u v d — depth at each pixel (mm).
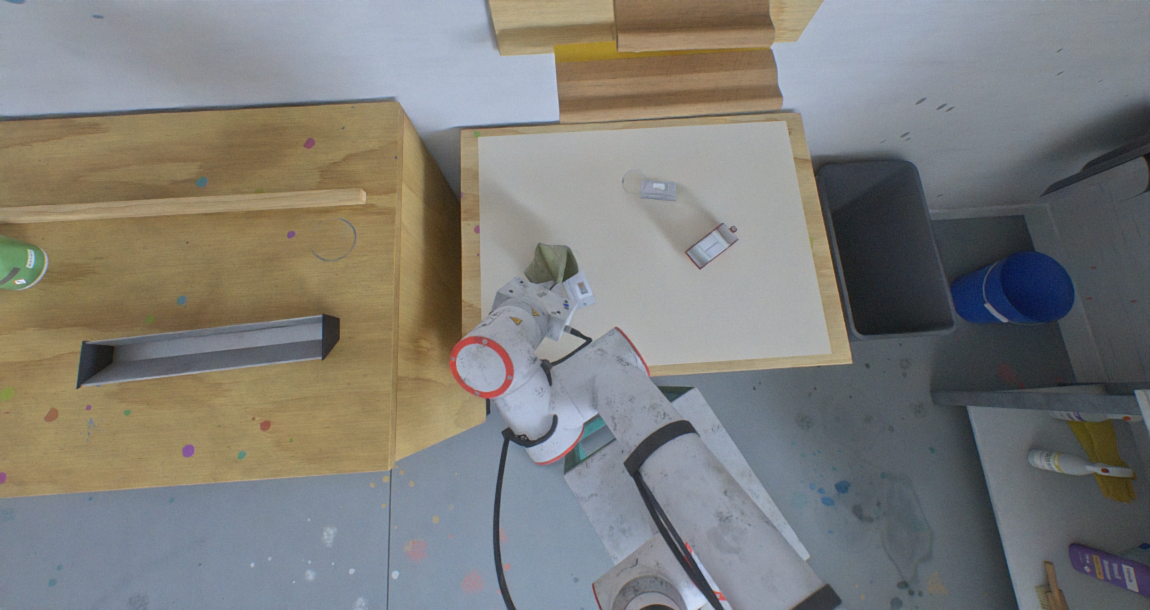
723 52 684
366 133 858
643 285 907
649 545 691
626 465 452
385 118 866
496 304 634
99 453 721
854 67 889
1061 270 1554
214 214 817
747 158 975
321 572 1528
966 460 1634
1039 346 1734
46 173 832
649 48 531
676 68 674
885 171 1259
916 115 1078
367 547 1547
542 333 575
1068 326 1721
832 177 1274
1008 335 1743
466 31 736
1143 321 1507
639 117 666
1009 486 1470
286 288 787
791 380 1694
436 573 1531
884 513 1590
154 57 746
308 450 725
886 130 1138
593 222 937
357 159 846
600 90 669
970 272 1800
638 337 882
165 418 734
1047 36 838
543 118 989
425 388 927
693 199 951
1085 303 1672
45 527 1550
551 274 765
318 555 1539
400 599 1511
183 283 787
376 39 740
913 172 1220
